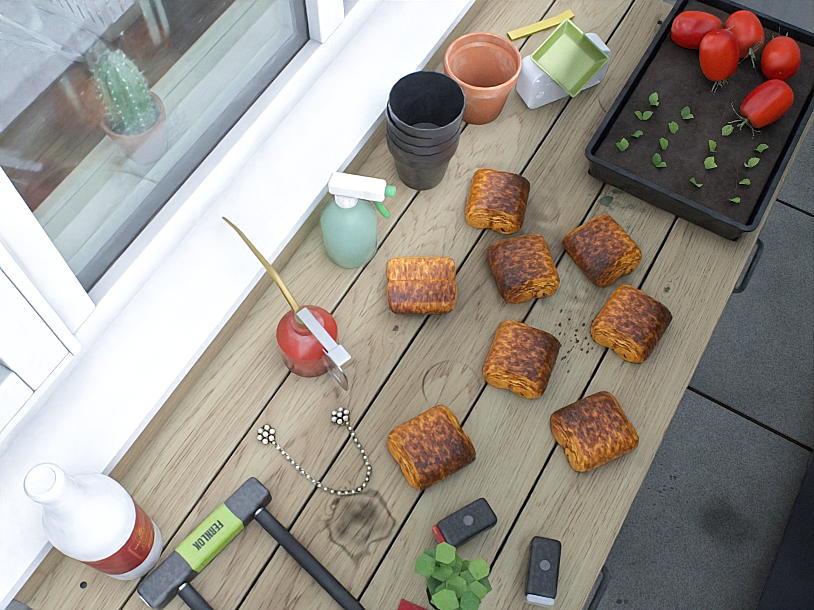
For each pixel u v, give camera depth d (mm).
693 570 1776
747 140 1210
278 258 1125
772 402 1950
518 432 1053
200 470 1028
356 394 1075
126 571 922
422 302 1091
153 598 927
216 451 1039
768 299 2073
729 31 1198
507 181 1179
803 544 1571
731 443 1904
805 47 1293
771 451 1896
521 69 1247
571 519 1004
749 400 1952
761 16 1308
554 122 1290
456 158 1246
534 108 1288
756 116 1186
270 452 1039
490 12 1383
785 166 1176
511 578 972
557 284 1127
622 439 1012
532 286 1116
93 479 823
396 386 1080
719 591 1757
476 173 1198
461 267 1163
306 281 1150
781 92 1174
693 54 1285
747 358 2000
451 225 1192
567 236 1156
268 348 1103
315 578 954
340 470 1030
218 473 1037
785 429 1920
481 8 1381
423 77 1126
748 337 2025
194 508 1007
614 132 1215
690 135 1214
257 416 1065
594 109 1291
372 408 1067
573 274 1158
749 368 1988
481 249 1175
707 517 1827
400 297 1093
